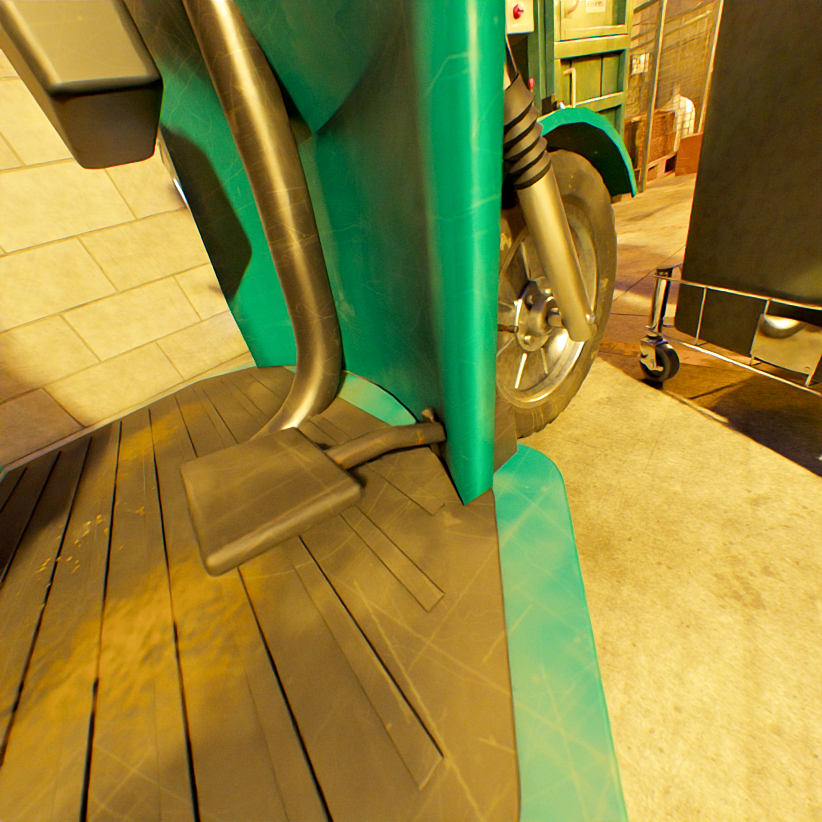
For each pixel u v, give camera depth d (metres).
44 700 0.174
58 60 0.197
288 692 0.146
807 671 0.310
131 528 0.276
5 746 0.160
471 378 0.152
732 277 0.491
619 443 0.592
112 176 1.313
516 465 0.224
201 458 0.161
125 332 1.479
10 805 0.140
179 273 1.532
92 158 0.306
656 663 0.343
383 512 0.215
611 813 0.100
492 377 0.159
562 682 0.127
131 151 0.320
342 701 0.138
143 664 0.175
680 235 1.429
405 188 0.167
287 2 0.191
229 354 1.763
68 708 0.164
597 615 0.391
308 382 0.339
